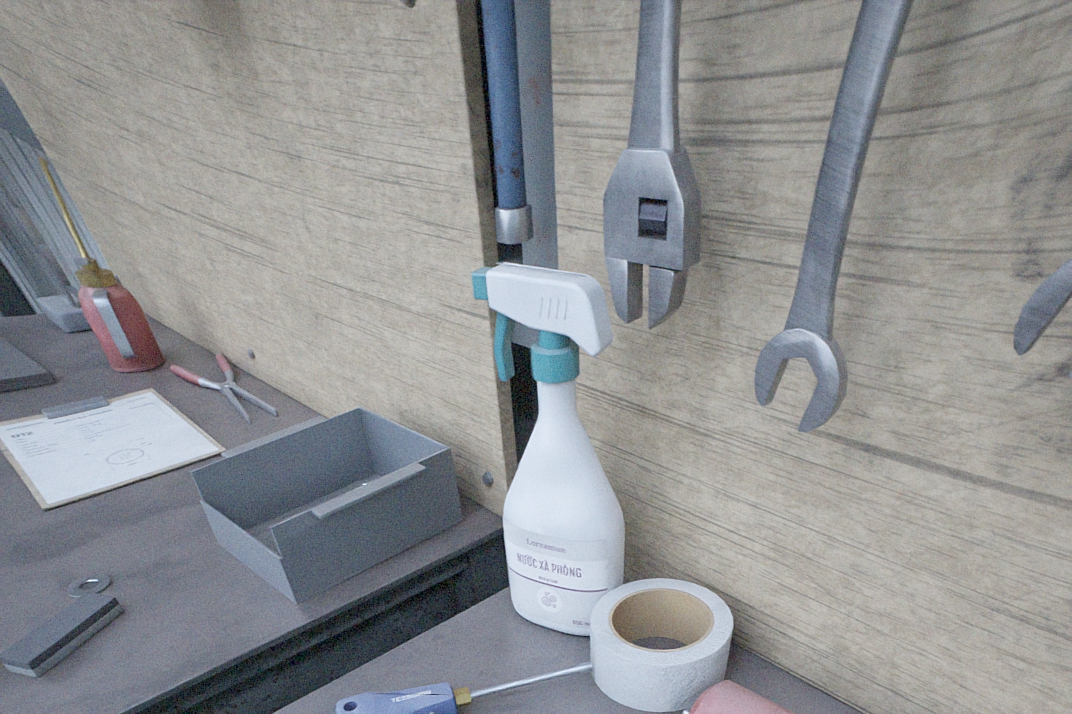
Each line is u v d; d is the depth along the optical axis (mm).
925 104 336
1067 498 359
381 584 686
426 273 655
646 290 485
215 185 895
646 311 493
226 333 1119
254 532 754
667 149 375
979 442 375
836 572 480
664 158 375
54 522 814
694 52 397
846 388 372
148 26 833
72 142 1200
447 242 612
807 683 550
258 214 847
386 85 581
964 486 391
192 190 953
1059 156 315
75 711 580
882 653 484
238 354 1125
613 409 563
